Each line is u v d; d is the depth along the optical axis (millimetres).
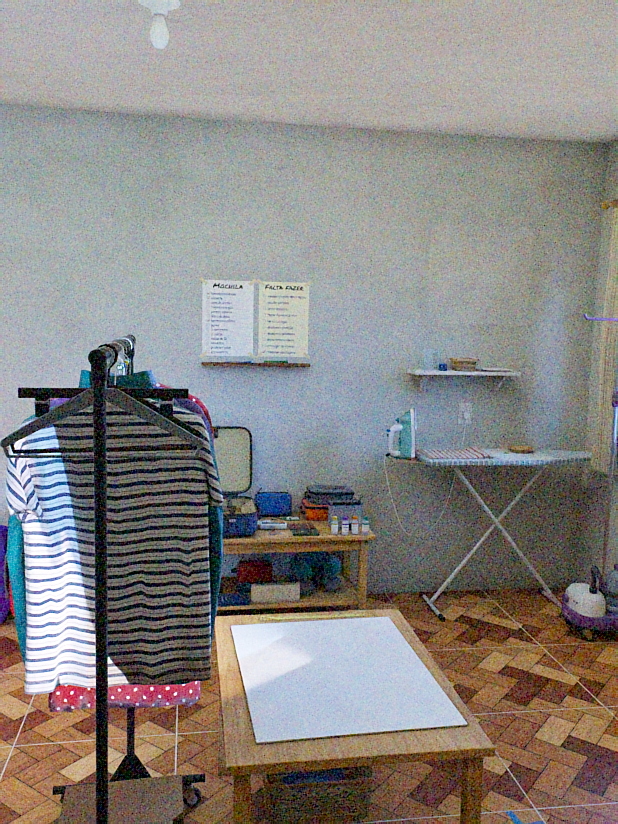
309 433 4218
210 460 1821
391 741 1904
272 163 4001
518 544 4506
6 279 3865
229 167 3969
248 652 2360
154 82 3316
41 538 1797
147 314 3997
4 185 3808
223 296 4045
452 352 4291
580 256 4339
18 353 3919
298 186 4038
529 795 2600
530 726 3030
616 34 2653
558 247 4312
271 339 4115
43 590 1798
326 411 4217
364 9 2470
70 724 2968
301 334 4138
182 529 1837
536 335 4358
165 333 4024
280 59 2971
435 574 4446
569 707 3185
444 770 2724
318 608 4162
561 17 2509
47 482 1771
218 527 1903
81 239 3898
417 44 2775
